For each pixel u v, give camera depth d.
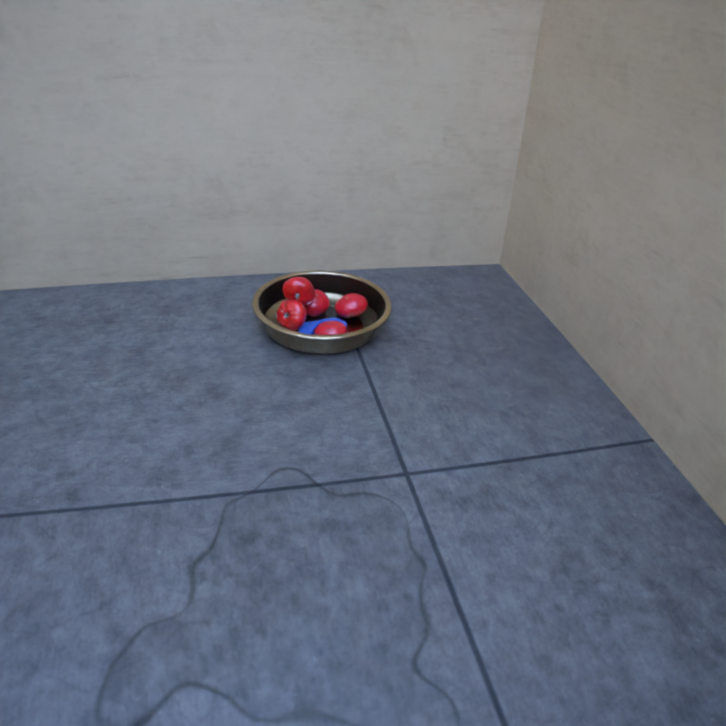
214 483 1.459
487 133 2.263
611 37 1.706
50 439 1.538
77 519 1.332
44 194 2.018
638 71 1.611
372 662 1.108
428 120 2.187
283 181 2.194
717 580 1.293
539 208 2.223
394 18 1.968
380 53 2.022
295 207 2.258
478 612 1.209
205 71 1.930
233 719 1.000
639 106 1.625
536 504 1.466
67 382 1.739
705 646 1.156
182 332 1.997
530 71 2.165
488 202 2.422
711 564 1.330
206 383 1.781
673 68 1.479
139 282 2.263
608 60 1.733
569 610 1.220
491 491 1.495
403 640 1.149
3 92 1.816
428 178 2.311
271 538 1.335
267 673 1.075
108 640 1.101
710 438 1.471
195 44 1.878
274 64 1.967
